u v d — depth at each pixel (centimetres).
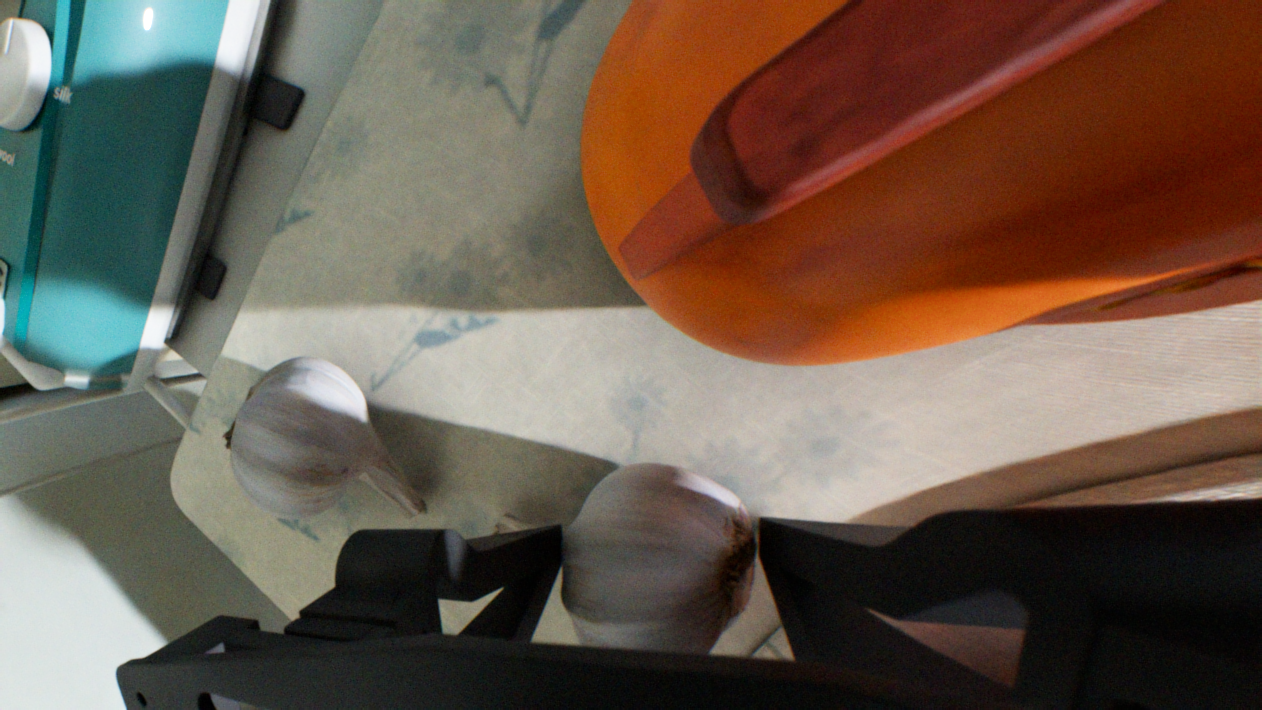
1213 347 7.5
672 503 9.5
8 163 16.8
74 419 61.6
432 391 16.2
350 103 14.0
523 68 10.7
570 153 11.0
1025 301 5.1
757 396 10.3
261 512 22.8
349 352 17.5
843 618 6.8
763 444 10.5
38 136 15.5
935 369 8.4
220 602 50.7
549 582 12.3
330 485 14.8
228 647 8.7
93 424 62.3
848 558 5.7
